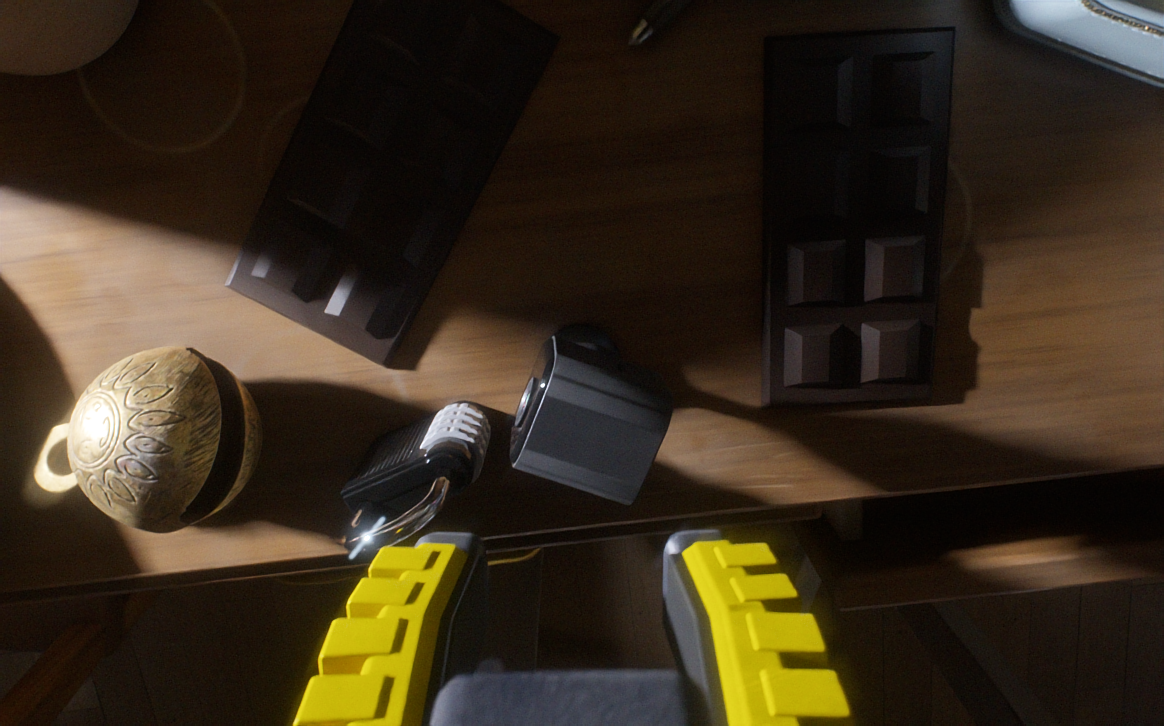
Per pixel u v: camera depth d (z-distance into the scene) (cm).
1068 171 29.2
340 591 123.2
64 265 29.5
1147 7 23.3
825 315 30.1
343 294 29.3
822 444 32.0
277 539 32.7
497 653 51.6
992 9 27.6
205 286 29.8
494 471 32.0
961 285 30.3
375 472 27.2
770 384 30.8
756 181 29.1
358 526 25.0
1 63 23.9
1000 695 64.3
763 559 15.1
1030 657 128.7
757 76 28.1
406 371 30.8
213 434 26.3
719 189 29.1
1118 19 23.4
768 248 29.5
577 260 29.8
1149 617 127.0
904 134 28.4
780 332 30.3
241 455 27.4
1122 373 31.4
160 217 29.1
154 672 126.6
